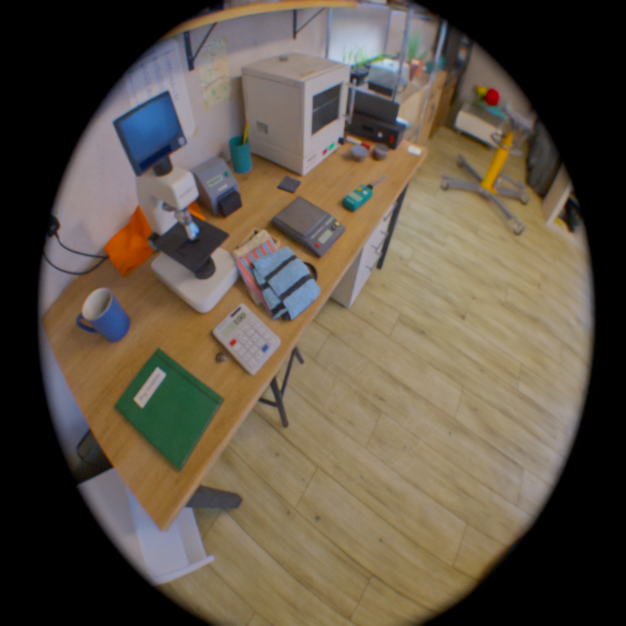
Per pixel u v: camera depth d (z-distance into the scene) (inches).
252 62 36.05
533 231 86.99
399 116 79.08
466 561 37.36
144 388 20.46
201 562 31.92
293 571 36.69
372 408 51.06
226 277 25.51
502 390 54.13
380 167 41.70
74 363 21.41
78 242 25.97
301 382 53.00
